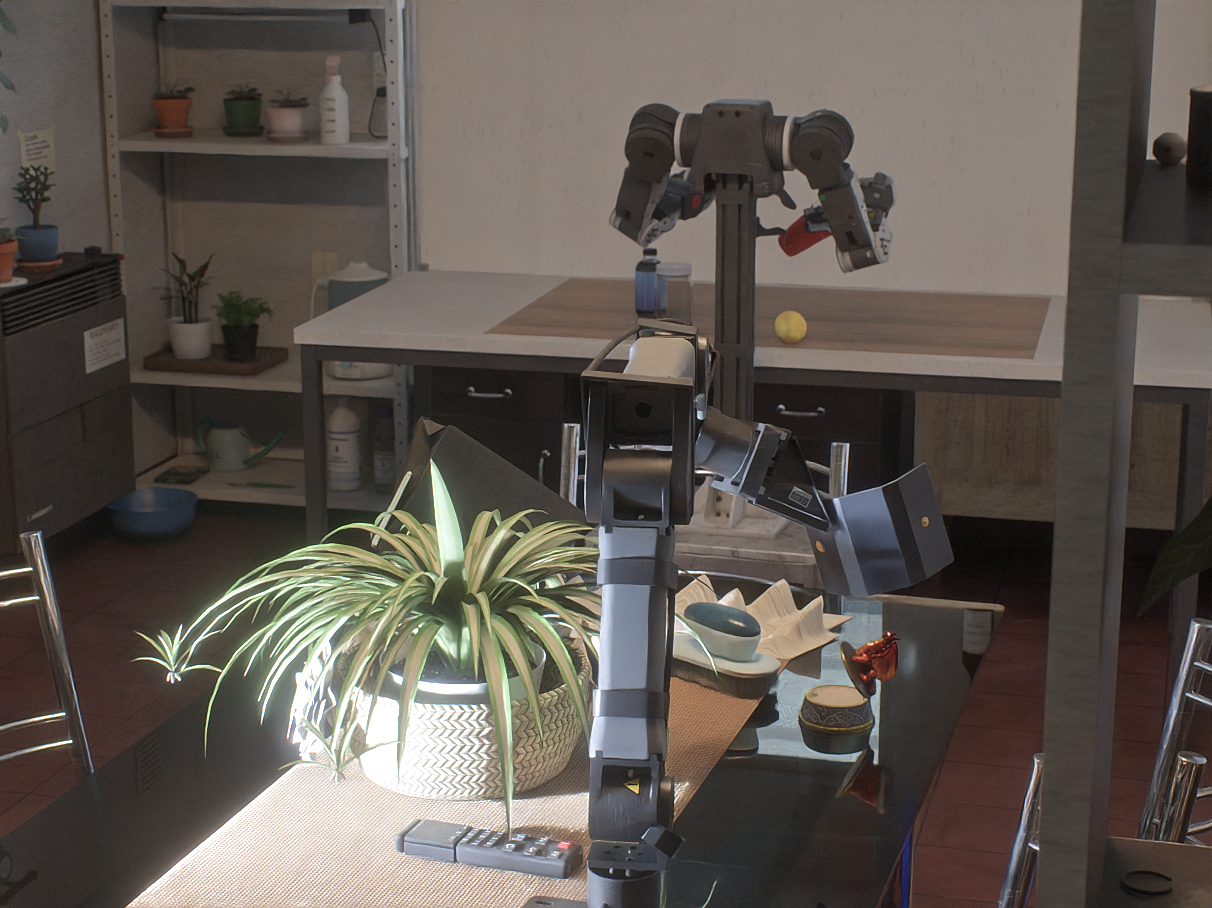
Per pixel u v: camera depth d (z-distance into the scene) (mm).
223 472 5980
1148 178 1317
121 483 5517
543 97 5022
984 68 4777
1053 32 4727
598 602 2115
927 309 4680
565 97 5013
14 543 5057
